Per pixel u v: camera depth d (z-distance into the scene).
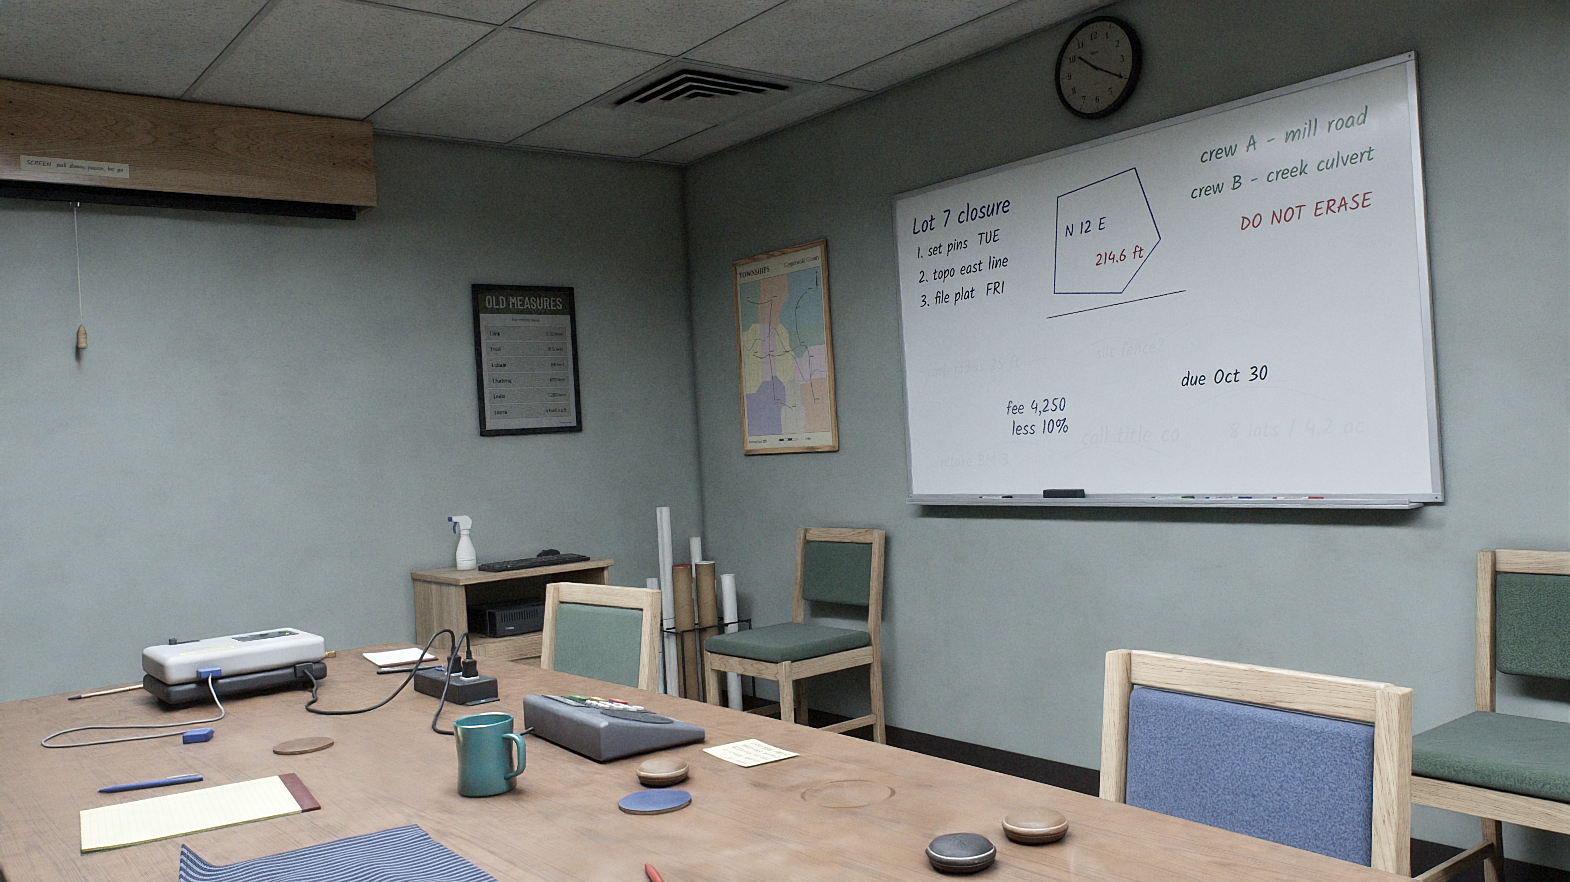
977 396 4.108
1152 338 3.563
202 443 4.161
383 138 4.597
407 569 4.590
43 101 3.775
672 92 4.245
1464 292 2.902
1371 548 3.103
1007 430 4.011
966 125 4.111
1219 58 3.372
